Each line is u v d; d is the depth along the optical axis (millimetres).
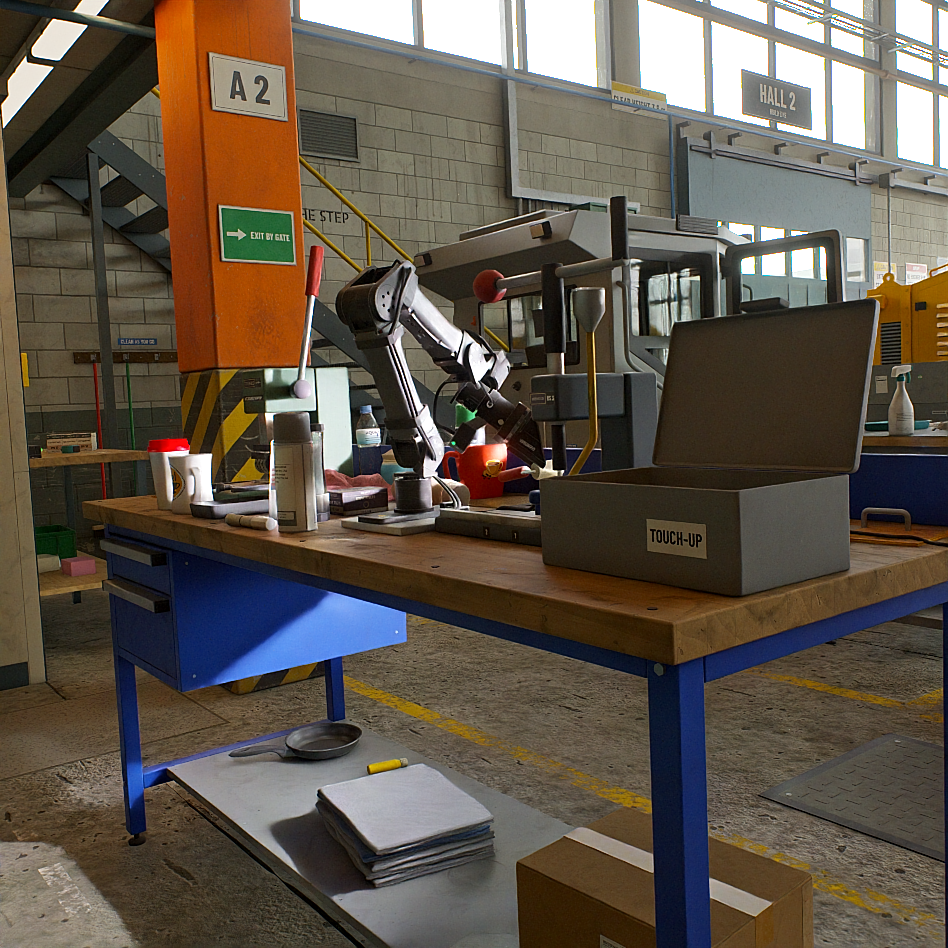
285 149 3652
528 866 1490
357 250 8429
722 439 1202
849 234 12934
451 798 1977
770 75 12116
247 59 3542
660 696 916
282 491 1572
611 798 2544
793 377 1134
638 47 10527
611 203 1290
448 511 1481
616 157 10370
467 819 1873
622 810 1675
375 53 8480
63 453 4619
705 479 1199
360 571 1278
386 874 1786
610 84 10347
